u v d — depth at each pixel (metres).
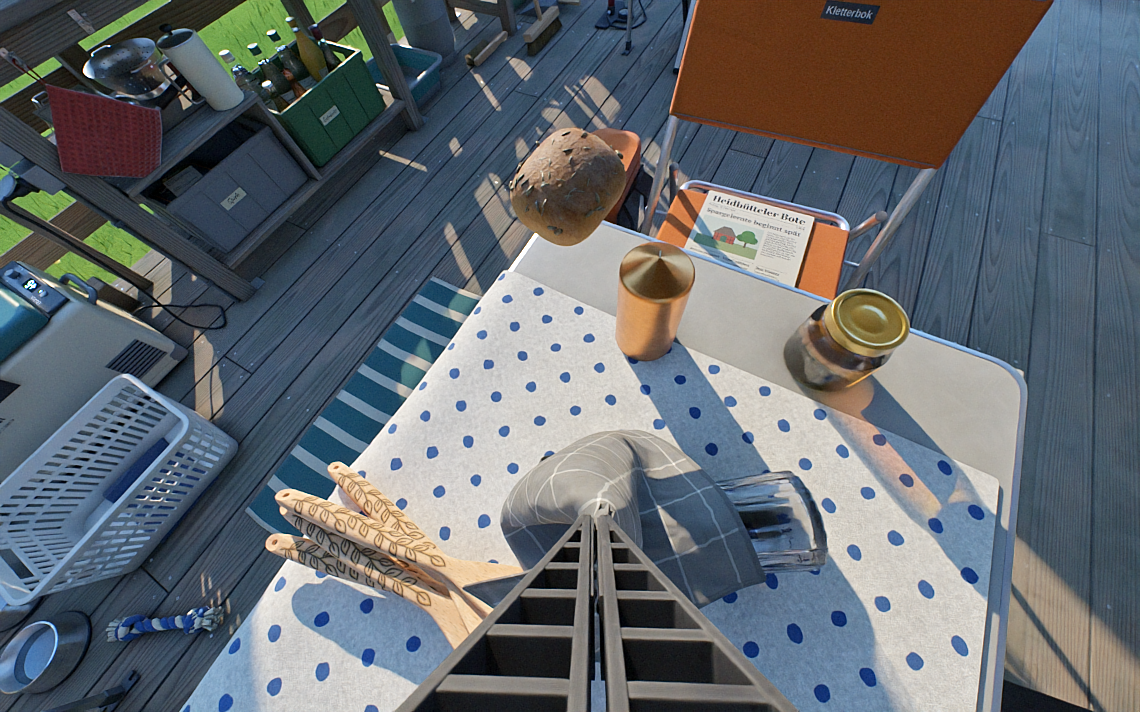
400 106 1.664
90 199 1.014
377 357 1.302
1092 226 1.304
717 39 0.686
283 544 0.378
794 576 0.361
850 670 0.329
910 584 0.351
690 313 0.493
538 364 0.475
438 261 1.467
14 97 1.193
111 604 1.043
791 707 0.061
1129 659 0.835
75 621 1.010
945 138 0.637
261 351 1.356
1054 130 1.501
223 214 1.298
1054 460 1.011
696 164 1.576
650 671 0.078
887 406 0.424
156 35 1.392
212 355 1.365
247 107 1.206
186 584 1.050
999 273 1.256
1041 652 0.851
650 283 0.348
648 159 1.612
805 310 0.482
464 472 0.426
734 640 0.344
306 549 0.375
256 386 1.296
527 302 0.510
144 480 0.964
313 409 1.244
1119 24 1.741
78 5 0.884
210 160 1.444
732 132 1.640
